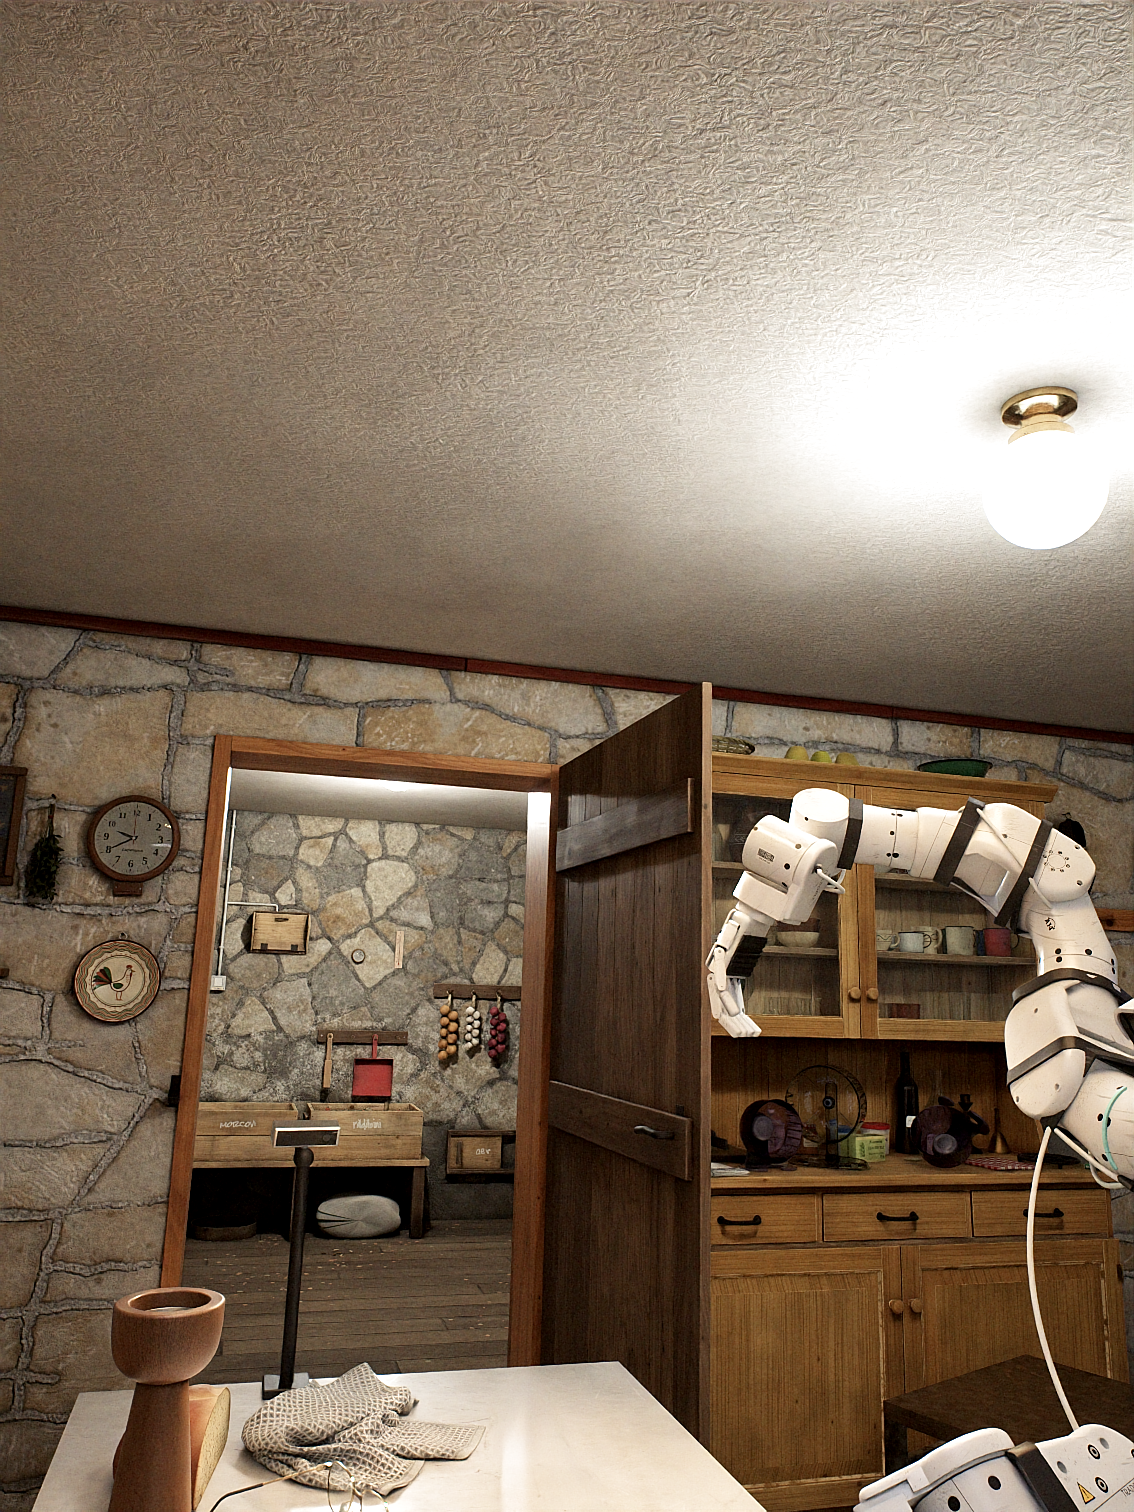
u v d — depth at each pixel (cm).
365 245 150.4
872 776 330.4
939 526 232.6
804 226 143.9
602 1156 269.3
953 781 337.1
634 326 166.6
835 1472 272.2
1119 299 156.6
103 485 226.2
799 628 299.0
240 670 318.5
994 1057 357.3
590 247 149.3
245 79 123.4
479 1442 130.3
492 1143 644.4
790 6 112.2
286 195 141.4
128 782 303.9
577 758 318.0
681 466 210.0
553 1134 306.6
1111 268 150.1
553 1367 157.2
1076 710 371.6
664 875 249.1
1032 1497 68.7
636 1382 152.2
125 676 309.3
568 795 322.9
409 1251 554.5
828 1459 271.8
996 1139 341.6
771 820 140.4
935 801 337.0
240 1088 615.9
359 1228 577.1
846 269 152.1
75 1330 275.1
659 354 173.7
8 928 288.6
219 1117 568.2
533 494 223.9
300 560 262.7
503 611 293.3
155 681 311.4
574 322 166.1
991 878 139.3
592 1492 118.1
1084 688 346.0
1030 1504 68.1
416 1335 420.1
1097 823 391.1
